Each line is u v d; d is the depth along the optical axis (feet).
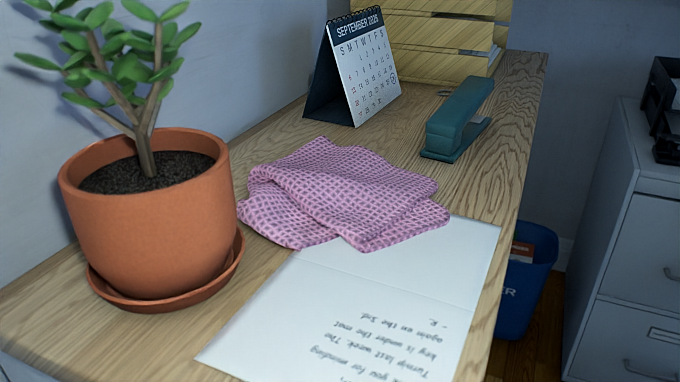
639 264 3.499
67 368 0.875
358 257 1.157
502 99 2.186
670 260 3.388
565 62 4.723
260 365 0.869
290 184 1.337
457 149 1.647
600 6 4.374
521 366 4.539
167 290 0.971
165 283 0.949
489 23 2.144
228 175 0.993
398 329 0.949
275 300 1.024
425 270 1.107
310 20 2.314
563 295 5.404
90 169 1.030
